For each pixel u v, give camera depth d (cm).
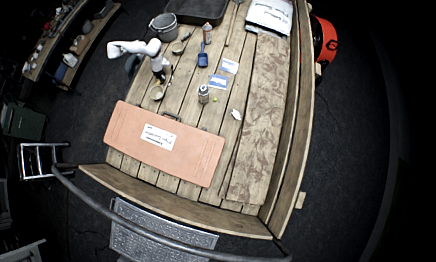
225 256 36.8
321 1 219.3
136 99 99.2
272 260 36.1
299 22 97.9
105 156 91.5
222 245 134.6
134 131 81.5
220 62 105.1
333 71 177.7
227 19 114.2
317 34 125.0
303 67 79.4
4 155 140.5
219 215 73.8
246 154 82.3
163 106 98.5
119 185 65.6
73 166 56.8
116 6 165.0
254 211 86.6
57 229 122.2
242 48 116.7
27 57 187.5
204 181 77.3
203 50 101.9
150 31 182.8
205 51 106.8
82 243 123.3
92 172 62.8
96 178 60.2
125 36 182.0
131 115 83.2
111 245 61.0
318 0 218.8
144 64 104.5
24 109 98.1
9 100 72.9
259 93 89.0
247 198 77.7
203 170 78.4
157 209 58.8
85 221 132.0
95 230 130.7
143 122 82.6
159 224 65.8
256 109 87.1
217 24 112.7
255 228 64.7
